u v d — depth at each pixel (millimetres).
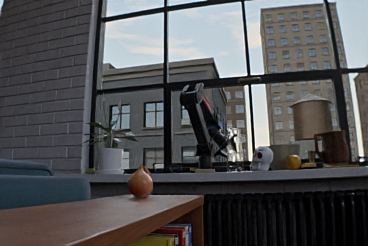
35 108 1803
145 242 696
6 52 1970
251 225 1244
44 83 1833
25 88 1856
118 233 344
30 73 1880
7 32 2008
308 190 1337
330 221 1166
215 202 1327
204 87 1652
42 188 657
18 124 1817
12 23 2016
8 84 1915
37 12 1965
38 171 824
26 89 1852
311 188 1335
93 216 437
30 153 1753
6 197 544
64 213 467
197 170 1283
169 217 557
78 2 1881
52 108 1771
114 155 1444
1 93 1906
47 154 1718
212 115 1409
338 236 1207
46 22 1919
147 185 854
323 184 1325
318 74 1501
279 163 1286
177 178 1276
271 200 1264
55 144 1717
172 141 1651
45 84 1820
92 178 1374
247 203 1269
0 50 1991
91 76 1817
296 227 1264
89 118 1770
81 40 1812
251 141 1527
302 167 1348
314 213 1312
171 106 1675
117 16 1885
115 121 1591
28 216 415
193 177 1260
